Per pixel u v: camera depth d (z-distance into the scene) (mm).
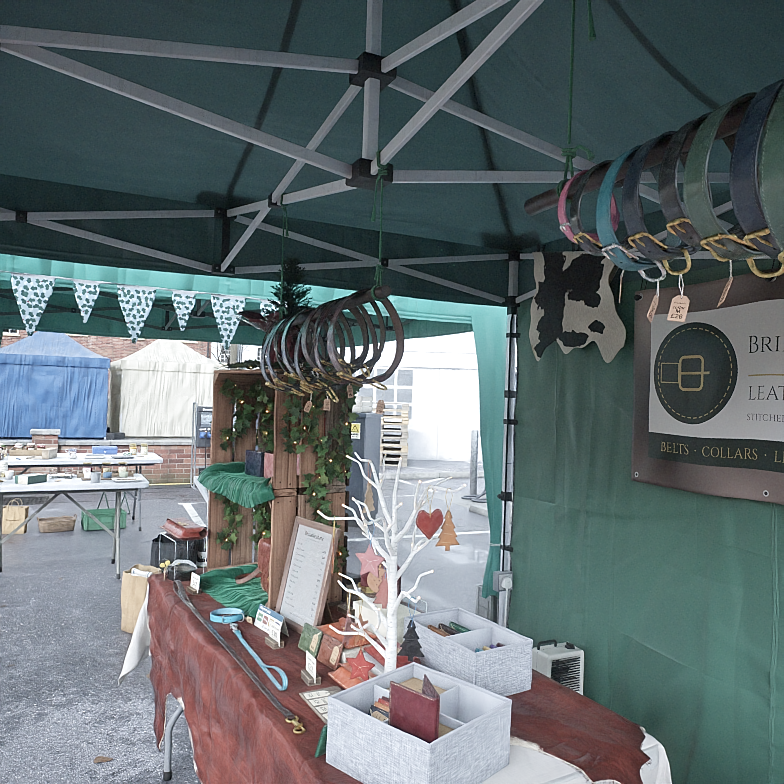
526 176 1704
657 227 2709
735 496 2297
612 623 2856
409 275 3272
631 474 2709
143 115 2295
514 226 3297
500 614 3491
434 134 2635
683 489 2489
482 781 1300
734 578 2361
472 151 2781
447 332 4705
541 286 3208
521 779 1321
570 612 3082
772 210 599
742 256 690
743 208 638
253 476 2530
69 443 9727
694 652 2479
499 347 4030
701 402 2426
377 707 1389
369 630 1969
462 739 1248
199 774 1946
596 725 1544
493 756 1326
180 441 10420
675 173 712
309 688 1690
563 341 3053
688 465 2472
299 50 2169
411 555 1601
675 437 2525
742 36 1762
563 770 1359
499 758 1342
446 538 1484
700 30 1798
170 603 2349
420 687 1471
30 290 2935
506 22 1047
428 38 1306
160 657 2405
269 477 2457
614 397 2873
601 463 2939
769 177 596
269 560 2398
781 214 593
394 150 1390
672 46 1871
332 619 2160
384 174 1443
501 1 1095
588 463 3008
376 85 1521
